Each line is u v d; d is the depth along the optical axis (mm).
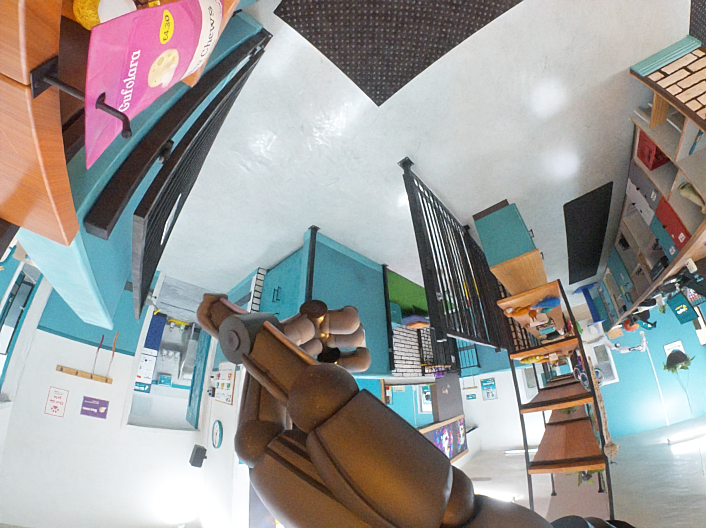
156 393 4410
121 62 87
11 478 800
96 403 1805
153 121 398
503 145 1456
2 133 69
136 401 4061
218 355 2987
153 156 391
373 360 2180
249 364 58
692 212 886
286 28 893
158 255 1117
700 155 698
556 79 1010
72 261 285
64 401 1553
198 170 1402
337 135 1437
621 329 4028
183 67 147
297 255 2395
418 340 4817
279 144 1473
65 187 138
